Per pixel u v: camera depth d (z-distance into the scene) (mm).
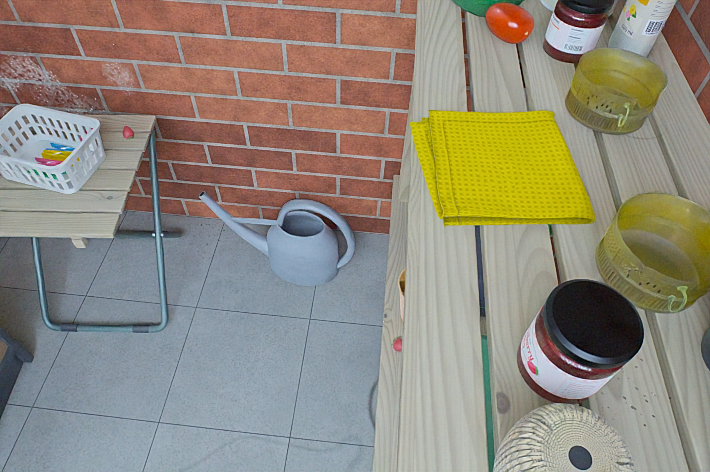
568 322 340
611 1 613
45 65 1143
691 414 384
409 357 408
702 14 664
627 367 407
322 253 1289
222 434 1139
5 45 1110
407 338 418
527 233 489
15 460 1092
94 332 1284
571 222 496
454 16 734
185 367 1234
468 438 370
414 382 395
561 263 475
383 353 948
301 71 1092
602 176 540
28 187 1010
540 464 292
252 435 1140
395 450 841
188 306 1338
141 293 1358
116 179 1027
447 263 465
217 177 1380
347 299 1364
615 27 673
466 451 364
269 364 1245
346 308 1347
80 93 1197
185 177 1392
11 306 1323
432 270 460
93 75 1152
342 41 1027
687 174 545
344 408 1183
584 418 309
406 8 960
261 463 1104
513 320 431
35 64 1143
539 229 493
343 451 1124
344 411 1178
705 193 529
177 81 1144
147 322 1306
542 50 685
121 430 1138
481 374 400
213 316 1322
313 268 1321
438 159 533
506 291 448
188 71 1120
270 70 1098
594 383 349
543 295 447
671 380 405
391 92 1112
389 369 929
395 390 905
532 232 490
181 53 1085
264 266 1421
